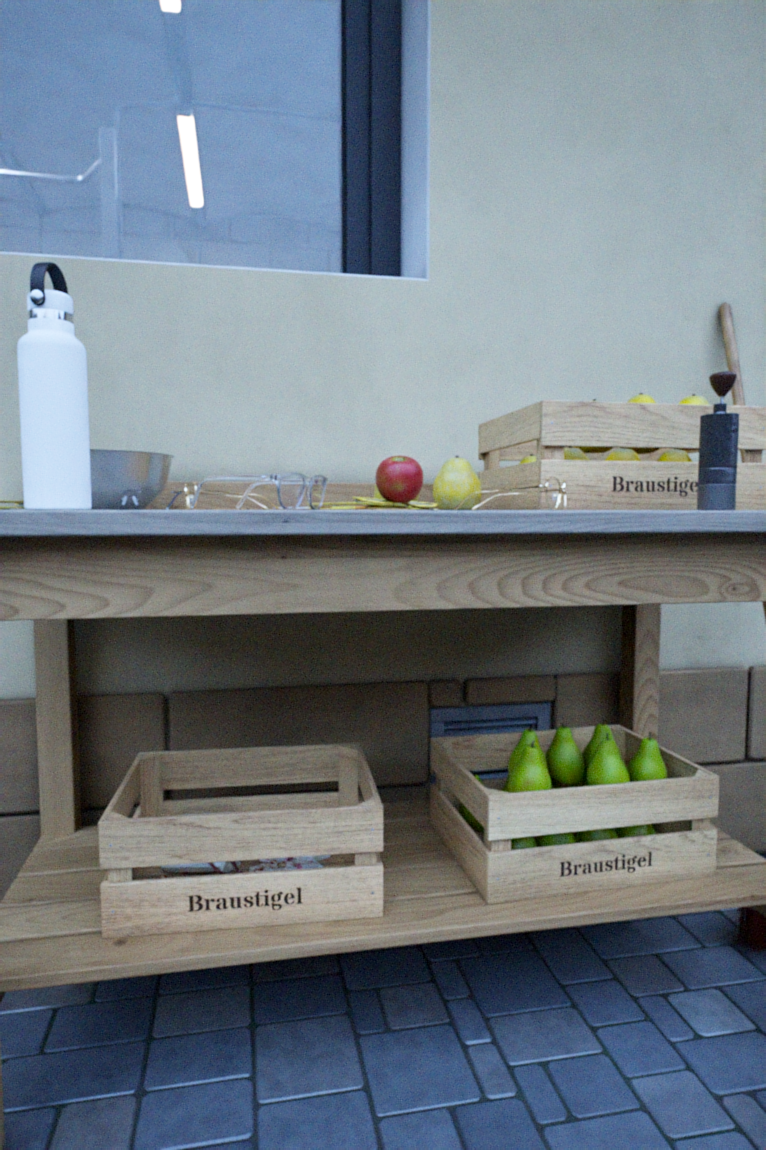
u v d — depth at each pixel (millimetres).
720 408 1049
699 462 1066
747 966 1310
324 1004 1208
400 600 936
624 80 1527
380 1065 1074
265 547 898
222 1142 945
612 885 1149
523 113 1492
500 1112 989
